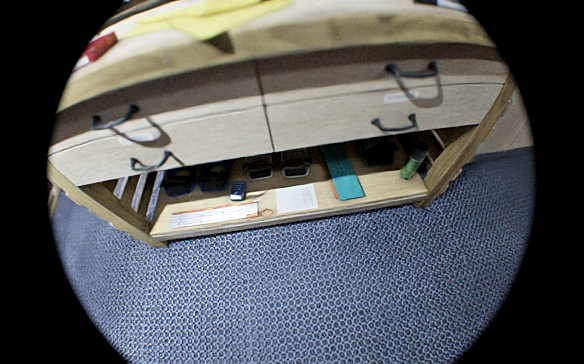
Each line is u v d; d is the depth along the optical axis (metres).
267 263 0.952
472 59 0.405
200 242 1.039
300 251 0.983
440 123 0.562
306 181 1.000
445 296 0.804
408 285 0.846
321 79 0.420
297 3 0.346
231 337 0.789
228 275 0.936
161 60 0.309
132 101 0.395
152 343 0.780
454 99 0.496
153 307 0.870
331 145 1.074
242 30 0.295
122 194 0.862
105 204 0.685
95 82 0.310
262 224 0.940
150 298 0.893
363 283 0.870
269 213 0.919
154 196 1.220
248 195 0.981
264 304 0.860
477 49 0.383
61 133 0.409
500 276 0.805
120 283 0.931
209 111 0.445
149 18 0.364
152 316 0.847
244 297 0.878
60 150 0.456
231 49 0.315
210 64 0.329
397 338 0.750
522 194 1.020
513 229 0.916
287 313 0.829
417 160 0.841
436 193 0.928
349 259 0.938
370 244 0.963
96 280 0.944
